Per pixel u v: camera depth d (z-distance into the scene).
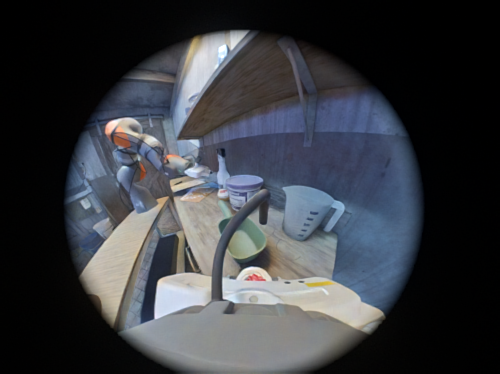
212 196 0.522
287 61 0.080
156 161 0.397
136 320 0.352
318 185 0.263
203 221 0.329
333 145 0.185
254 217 0.346
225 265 0.192
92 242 0.491
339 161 0.191
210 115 0.328
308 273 0.162
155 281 0.530
